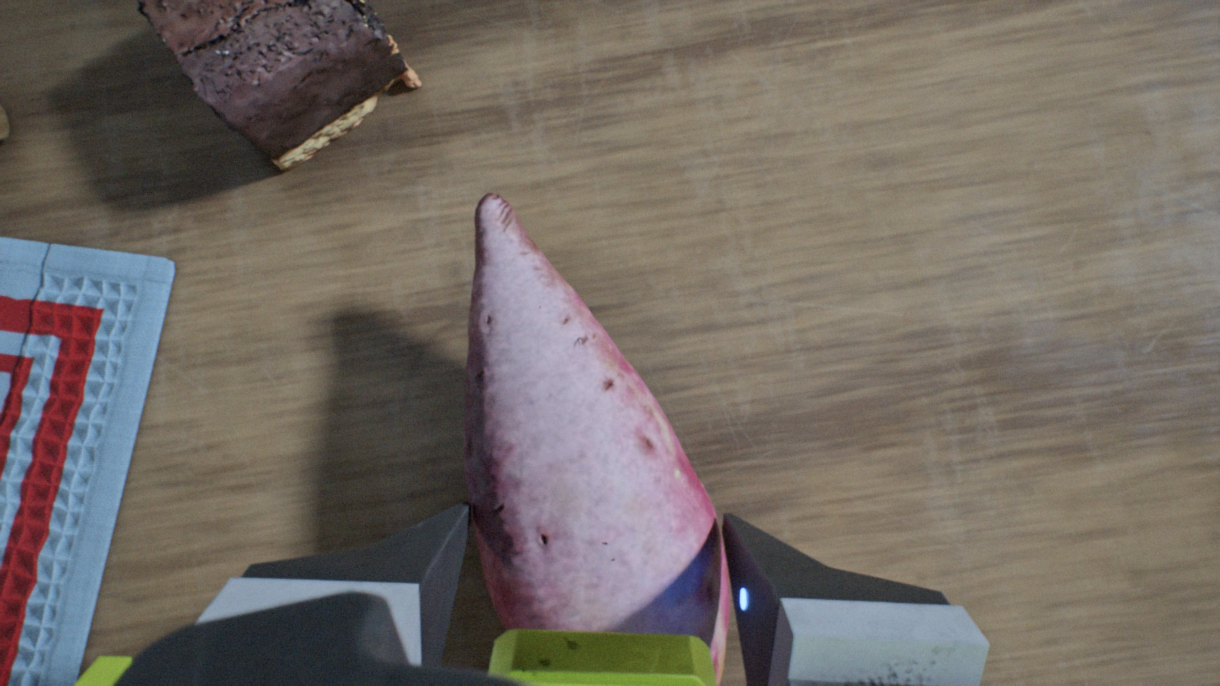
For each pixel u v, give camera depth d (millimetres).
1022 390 258
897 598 155
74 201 288
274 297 277
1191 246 263
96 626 261
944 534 252
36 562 263
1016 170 271
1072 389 258
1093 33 278
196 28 241
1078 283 263
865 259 268
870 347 263
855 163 274
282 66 241
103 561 263
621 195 277
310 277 278
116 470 267
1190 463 252
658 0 289
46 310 278
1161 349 258
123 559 265
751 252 271
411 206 280
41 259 281
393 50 261
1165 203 266
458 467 264
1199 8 277
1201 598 245
